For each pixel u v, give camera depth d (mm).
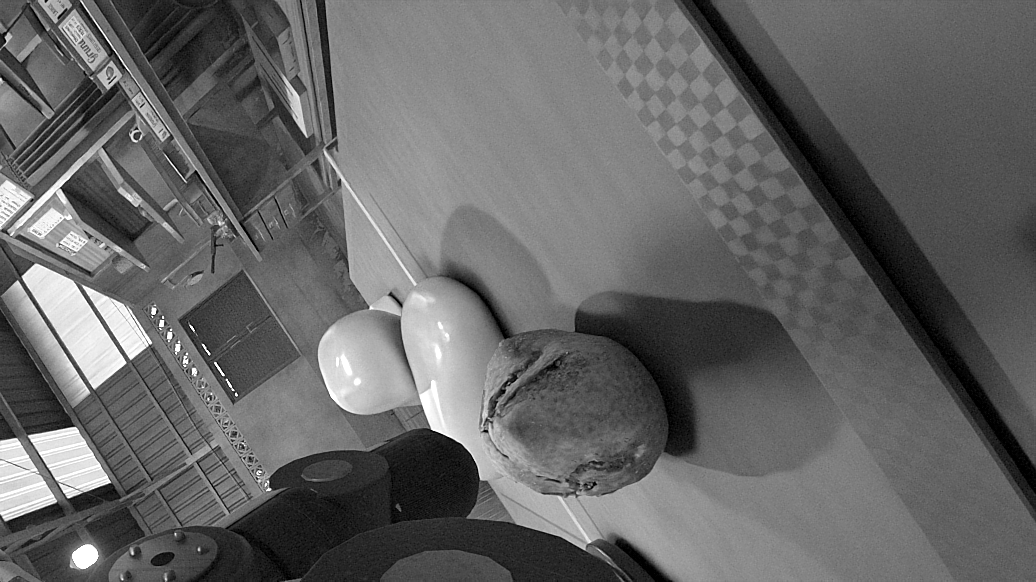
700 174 69
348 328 220
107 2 1446
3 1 4324
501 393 129
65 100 4091
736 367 88
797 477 91
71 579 6028
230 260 6480
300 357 6408
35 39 2125
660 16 60
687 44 59
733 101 59
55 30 1484
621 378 107
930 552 74
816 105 53
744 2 54
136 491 6580
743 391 90
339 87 184
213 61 3956
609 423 109
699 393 102
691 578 164
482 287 177
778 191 60
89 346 7259
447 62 112
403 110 147
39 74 5501
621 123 79
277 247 6317
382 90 152
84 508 6766
